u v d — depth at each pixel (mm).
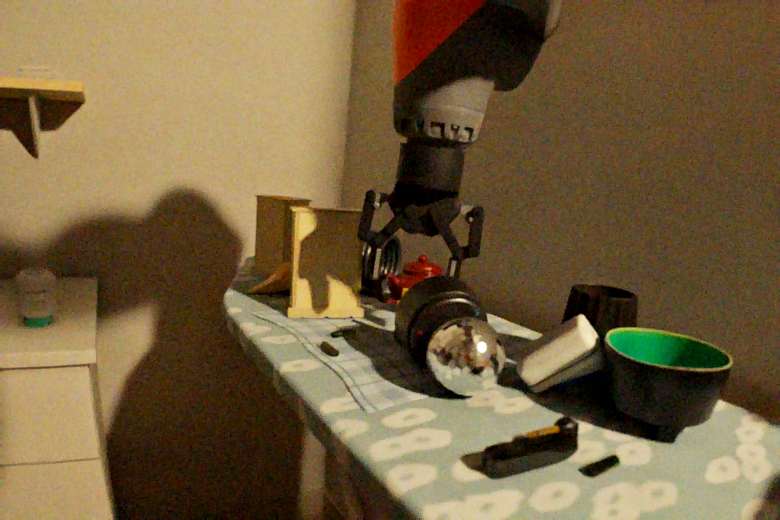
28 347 554
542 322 715
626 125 589
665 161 544
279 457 1303
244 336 569
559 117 683
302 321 624
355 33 1211
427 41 450
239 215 1135
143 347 1053
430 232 534
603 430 377
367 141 1161
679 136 527
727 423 379
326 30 1175
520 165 751
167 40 974
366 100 1164
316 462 1377
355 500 668
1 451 532
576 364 424
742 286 463
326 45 1183
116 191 971
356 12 1206
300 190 1212
